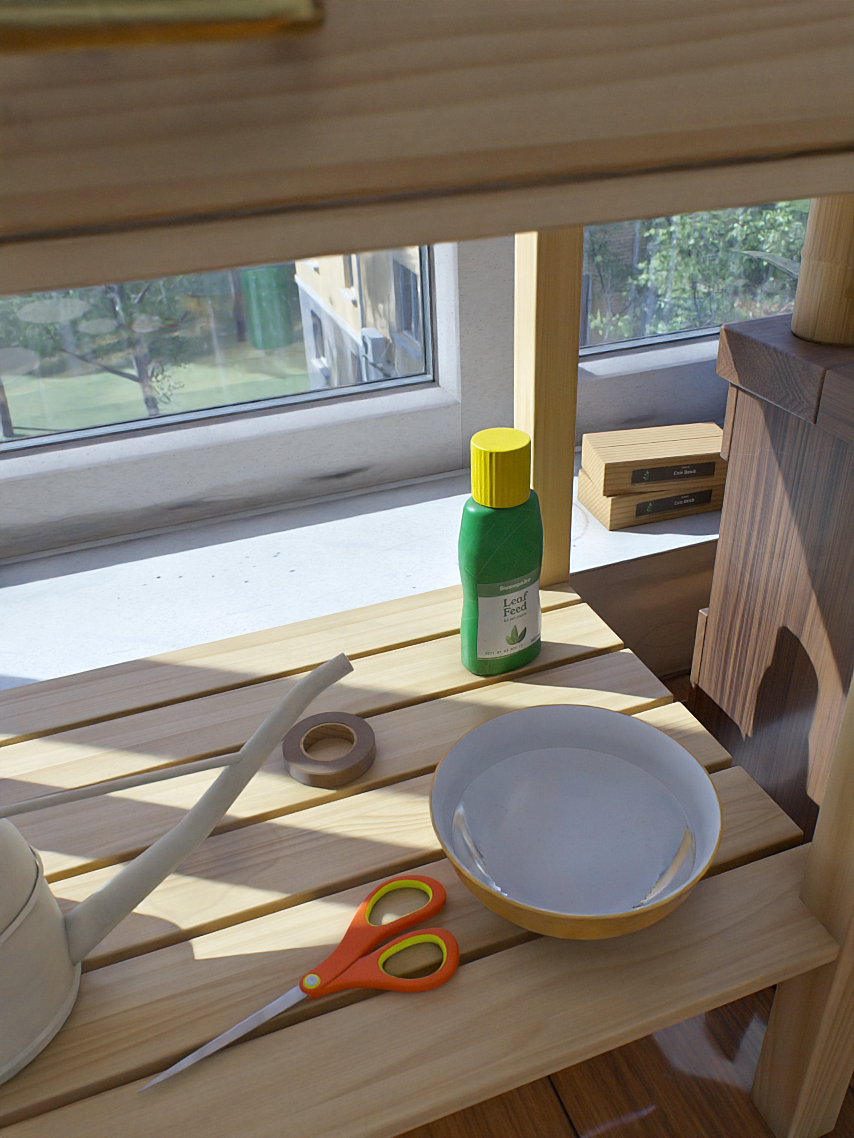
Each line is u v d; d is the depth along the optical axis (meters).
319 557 1.014
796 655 0.709
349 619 0.837
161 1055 0.490
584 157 0.254
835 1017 0.562
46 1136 0.456
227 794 0.512
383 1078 0.474
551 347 0.752
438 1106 0.462
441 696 0.745
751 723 0.786
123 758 0.690
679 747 0.587
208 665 0.786
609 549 1.003
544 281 0.722
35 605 0.954
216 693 0.761
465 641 0.745
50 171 0.211
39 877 0.479
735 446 0.726
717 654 0.813
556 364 0.761
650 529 1.037
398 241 0.251
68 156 0.211
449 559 0.999
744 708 0.791
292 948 0.543
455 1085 0.469
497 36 0.231
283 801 0.645
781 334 0.666
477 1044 0.487
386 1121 0.455
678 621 1.056
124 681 0.771
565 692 0.735
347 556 1.014
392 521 1.079
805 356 0.623
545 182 0.260
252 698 0.744
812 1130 0.635
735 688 0.798
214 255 0.236
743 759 0.809
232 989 0.521
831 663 0.673
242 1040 0.505
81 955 0.513
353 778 0.658
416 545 1.028
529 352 0.758
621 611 1.017
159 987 0.524
